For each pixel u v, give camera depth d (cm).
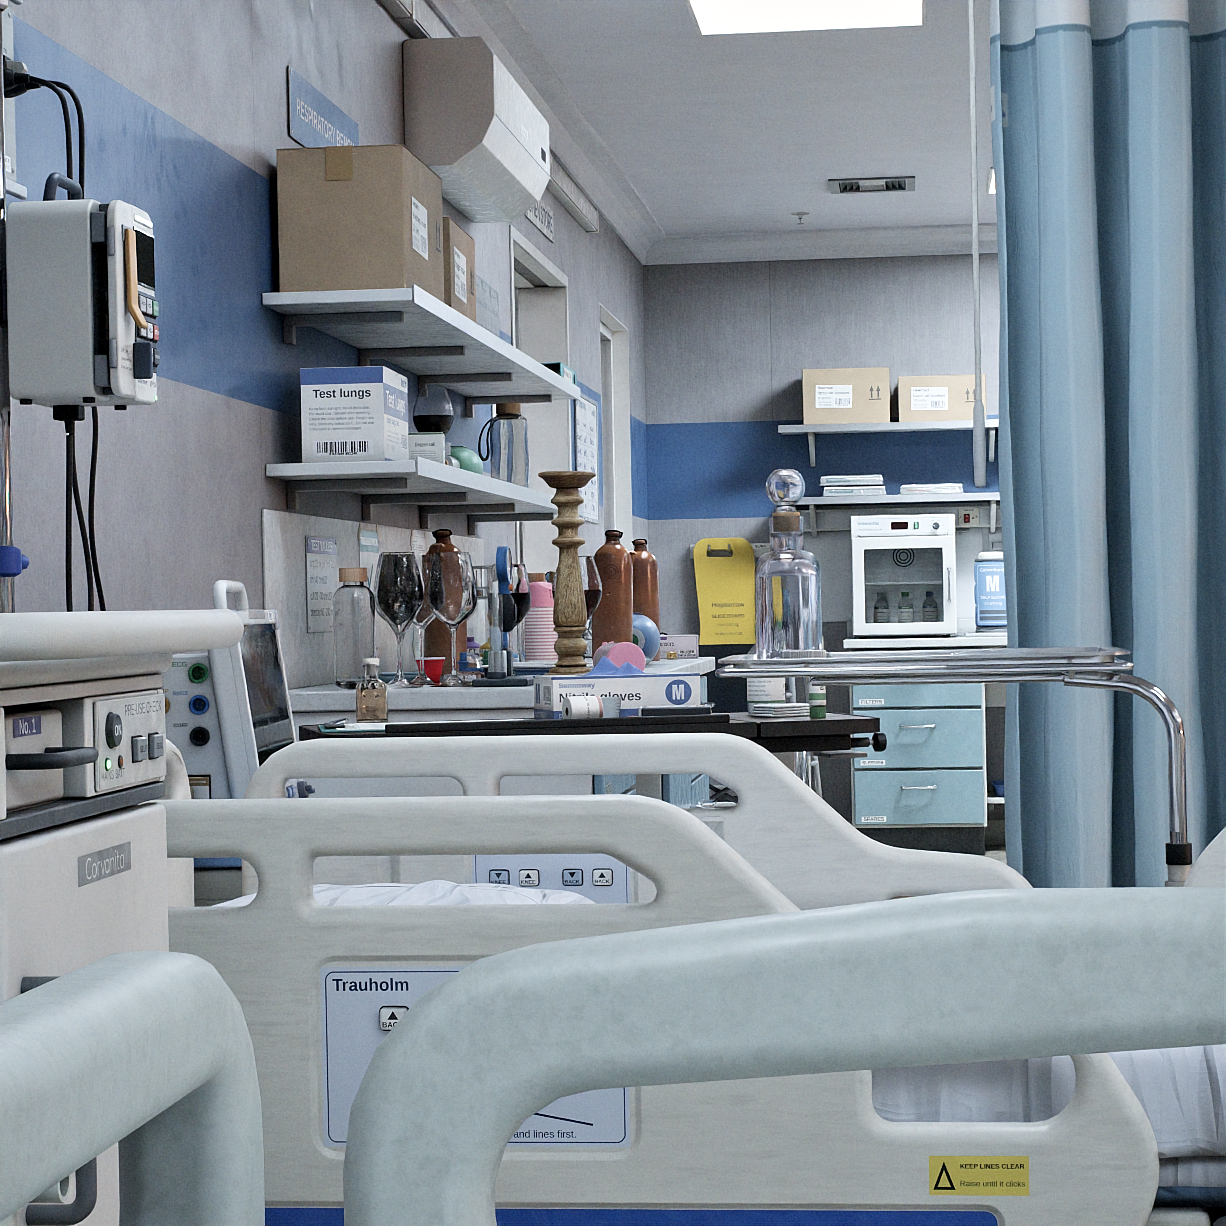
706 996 88.2
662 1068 88.5
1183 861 318.2
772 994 87.9
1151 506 433.7
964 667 305.5
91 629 149.9
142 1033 70.6
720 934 88.8
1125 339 446.1
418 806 208.9
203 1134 80.2
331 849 209.5
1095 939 86.8
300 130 504.3
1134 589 436.4
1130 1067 209.6
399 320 486.2
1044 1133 203.8
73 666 162.9
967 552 1138.3
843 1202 205.2
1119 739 448.4
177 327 418.9
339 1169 209.5
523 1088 88.9
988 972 87.1
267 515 472.4
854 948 87.7
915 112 865.4
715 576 1145.6
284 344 490.3
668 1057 88.4
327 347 526.4
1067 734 434.7
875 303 1142.2
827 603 1145.1
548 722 396.8
